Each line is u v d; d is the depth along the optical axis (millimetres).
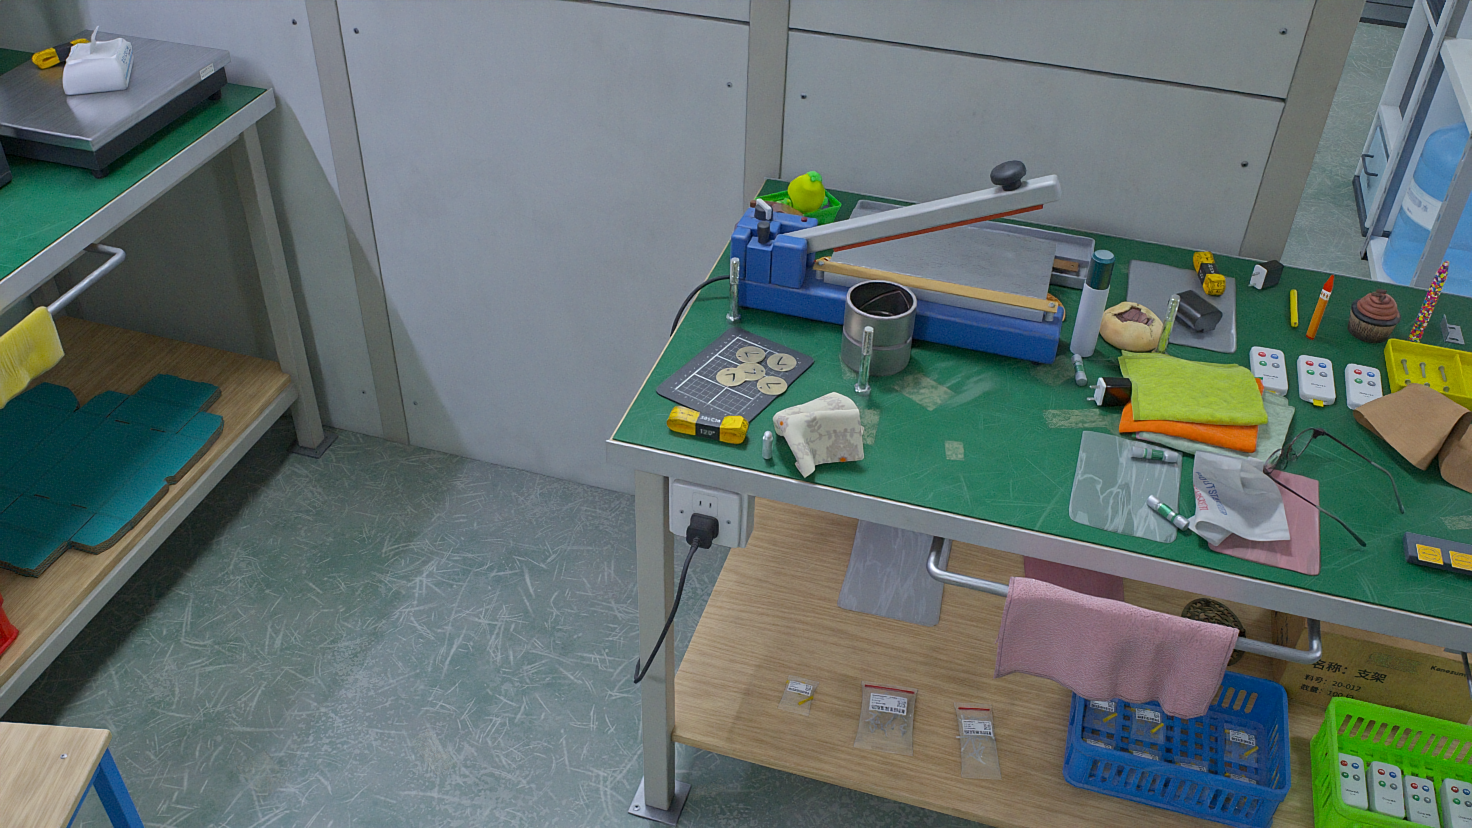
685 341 1698
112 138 1949
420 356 2559
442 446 2697
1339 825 1759
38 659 2017
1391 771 1854
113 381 2548
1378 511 1463
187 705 2168
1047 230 1951
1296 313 1770
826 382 1634
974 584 1429
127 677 2212
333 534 2505
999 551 2254
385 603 2365
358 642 2289
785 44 1935
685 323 1731
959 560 2234
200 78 2118
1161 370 1626
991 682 2021
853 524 2300
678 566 2459
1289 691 1996
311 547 2475
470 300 2432
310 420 2654
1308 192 3716
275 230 2398
